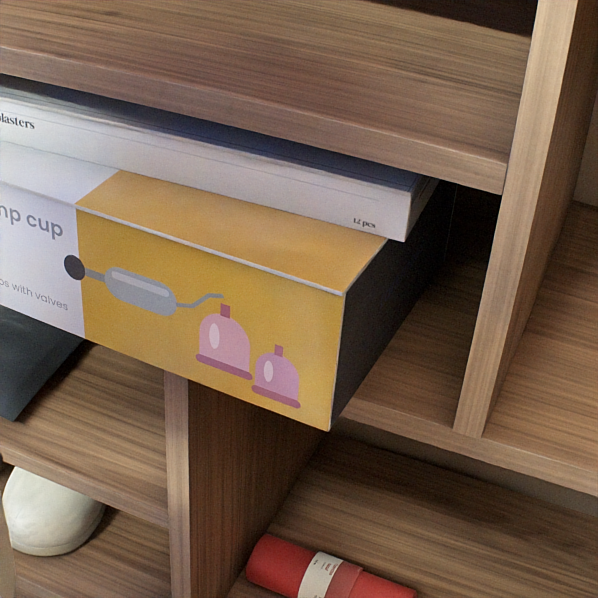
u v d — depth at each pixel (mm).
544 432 600
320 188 571
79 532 925
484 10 682
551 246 722
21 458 794
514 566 954
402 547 968
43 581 900
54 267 620
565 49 446
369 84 559
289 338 563
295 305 548
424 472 1054
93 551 935
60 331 879
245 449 830
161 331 606
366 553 959
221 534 834
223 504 815
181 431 692
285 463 968
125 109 610
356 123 517
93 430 822
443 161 506
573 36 453
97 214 577
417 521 997
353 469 1052
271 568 889
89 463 791
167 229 565
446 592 924
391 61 590
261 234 567
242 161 580
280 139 589
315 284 532
